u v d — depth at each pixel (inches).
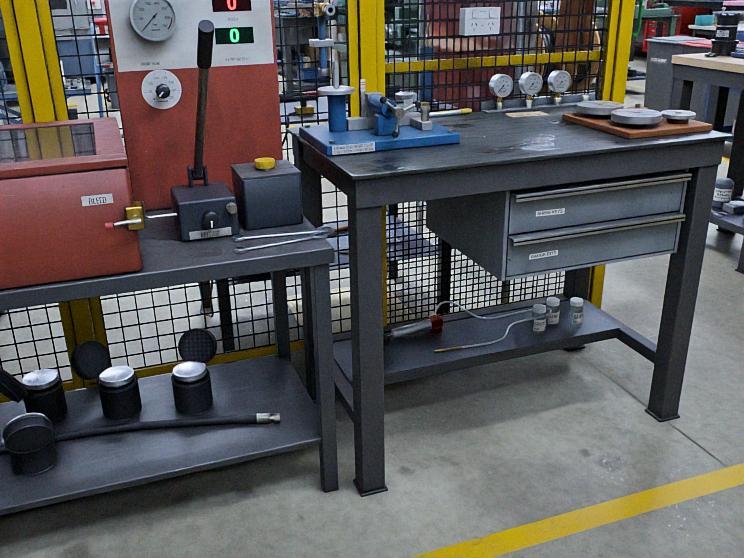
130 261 62.85
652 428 88.90
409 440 87.42
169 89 74.68
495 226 75.14
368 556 70.19
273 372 89.31
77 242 60.80
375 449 76.64
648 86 262.56
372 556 70.18
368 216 66.94
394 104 73.32
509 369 102.55
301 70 326.25
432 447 86.06
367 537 72.54
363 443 75.84
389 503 77.13
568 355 105.99
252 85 78.94
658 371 89.18
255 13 76.45
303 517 75.36
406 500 77.52
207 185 74.05
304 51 352.77
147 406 82.72
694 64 135.74
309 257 67.98
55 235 60.01
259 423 79.24
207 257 66.53
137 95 75.37
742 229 131.75
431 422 90.83
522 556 69.87
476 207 78.47
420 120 77.02
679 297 83.98
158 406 82.68
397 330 93.32
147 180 78.70
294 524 74.42
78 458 74.00
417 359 88.79
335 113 75.56
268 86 79.55
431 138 74.22
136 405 80.73
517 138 77.44
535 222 74.58
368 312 70.52
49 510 76.97
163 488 79.97
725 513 74.90
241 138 80.54
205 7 74.61
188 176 73.75
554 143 74.94
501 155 70.48
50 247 60.20
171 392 85.41
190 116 77.89
